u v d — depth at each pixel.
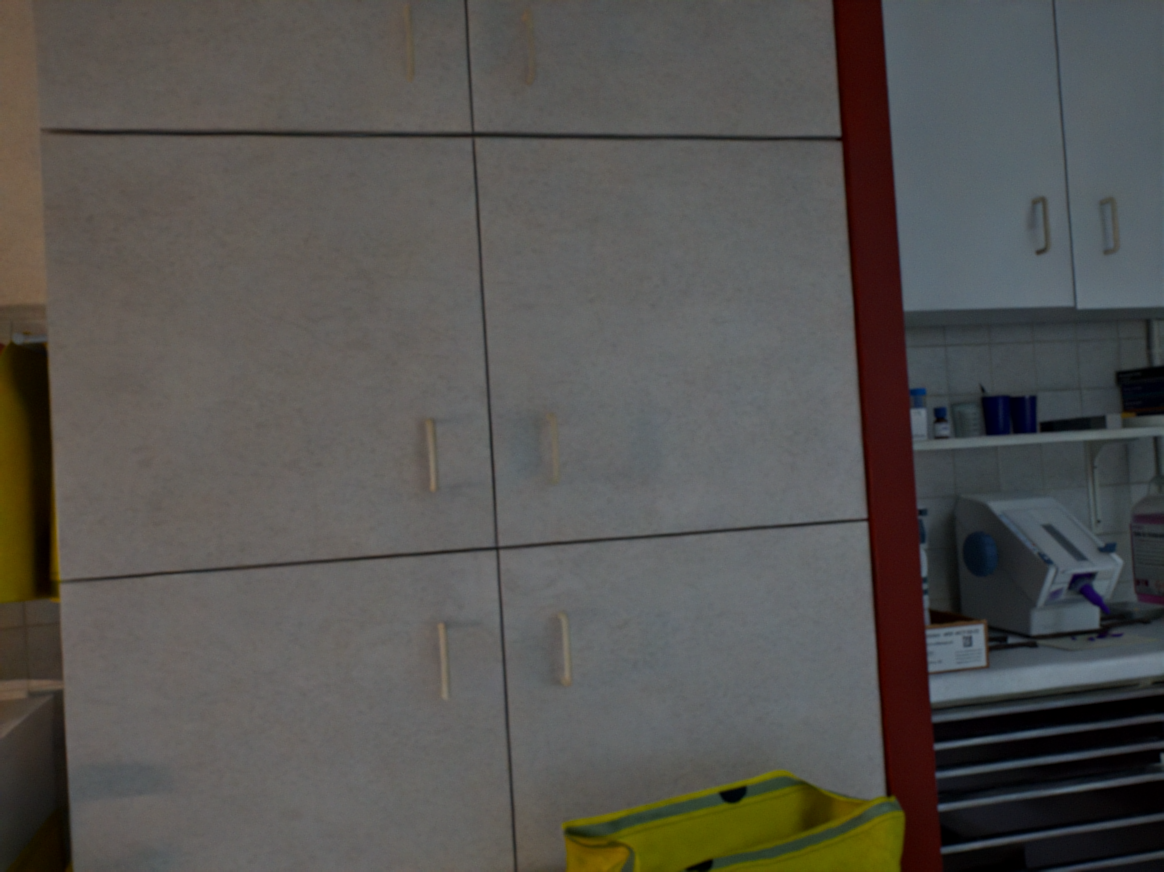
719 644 1.704
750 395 1.733
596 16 1.701
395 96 1.626
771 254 1.751
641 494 1.686
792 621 1.733
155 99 1.549
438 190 1.634
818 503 1.751
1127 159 2.133
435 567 1.610
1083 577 2.061
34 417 1.679
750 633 1.716
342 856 1.563
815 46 1.783
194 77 1.562
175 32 1.559
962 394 2.402
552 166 1.675
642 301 1.699
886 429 1.767
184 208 1.551
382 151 1.618
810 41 1.782
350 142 1.608
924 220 2.027
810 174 1.772
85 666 1.498
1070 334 2.469
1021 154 2.080
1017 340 2.437
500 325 1.647
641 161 1.708
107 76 1.536
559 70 1.684
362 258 1.605
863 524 1.767
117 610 1.510
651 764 1.671
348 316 1.597
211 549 1.541
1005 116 2.075
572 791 1.642
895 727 1.749
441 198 1.635
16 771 1.722
